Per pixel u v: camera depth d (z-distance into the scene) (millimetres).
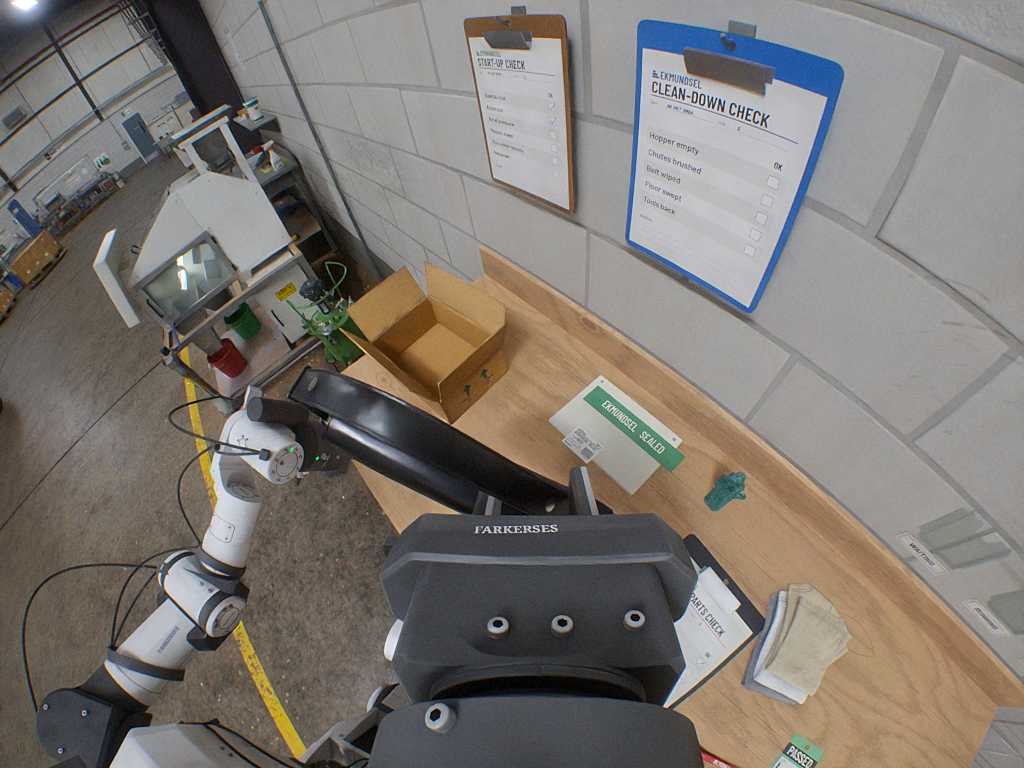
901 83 172
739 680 476
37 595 1507
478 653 87
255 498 478
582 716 59
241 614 441
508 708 61
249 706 1215
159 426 2237
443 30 548
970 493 288
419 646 92
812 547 571
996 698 264
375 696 762
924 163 197
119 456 2140
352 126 1176
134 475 2022
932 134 176
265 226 1856
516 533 133
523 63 464
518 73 485
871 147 232
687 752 56
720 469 693
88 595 1525
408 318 920
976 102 128
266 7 996
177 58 2042
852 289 337
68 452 2266
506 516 142
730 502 654
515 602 107
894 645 422
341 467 647
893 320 309
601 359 878
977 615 305
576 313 848
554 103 482
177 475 1976
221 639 413
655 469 705
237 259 1852
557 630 93
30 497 2043
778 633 491
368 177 1396
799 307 415
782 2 202
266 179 2235
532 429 804
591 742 53
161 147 9075
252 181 1651
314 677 1301
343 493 1793
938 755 268
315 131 1512
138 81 8338
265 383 2196
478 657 86
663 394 768
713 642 520
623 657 86
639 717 60
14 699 1013
